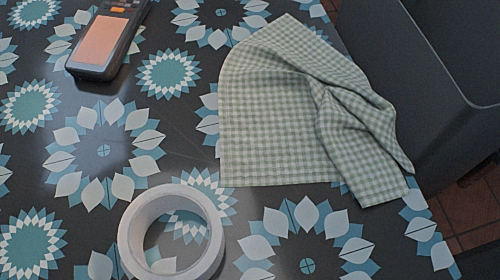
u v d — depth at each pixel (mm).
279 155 428
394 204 401
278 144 435
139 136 439
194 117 453
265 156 427
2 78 481
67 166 419
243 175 415
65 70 488
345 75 478
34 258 367
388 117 431
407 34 691
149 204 354
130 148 431
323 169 420
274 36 518
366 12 822
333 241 381
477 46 847
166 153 429
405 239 382
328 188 410
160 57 499
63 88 473
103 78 461
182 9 545
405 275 364
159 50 505
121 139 437
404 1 1016
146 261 369
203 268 320
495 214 1123
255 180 412
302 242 381
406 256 373
